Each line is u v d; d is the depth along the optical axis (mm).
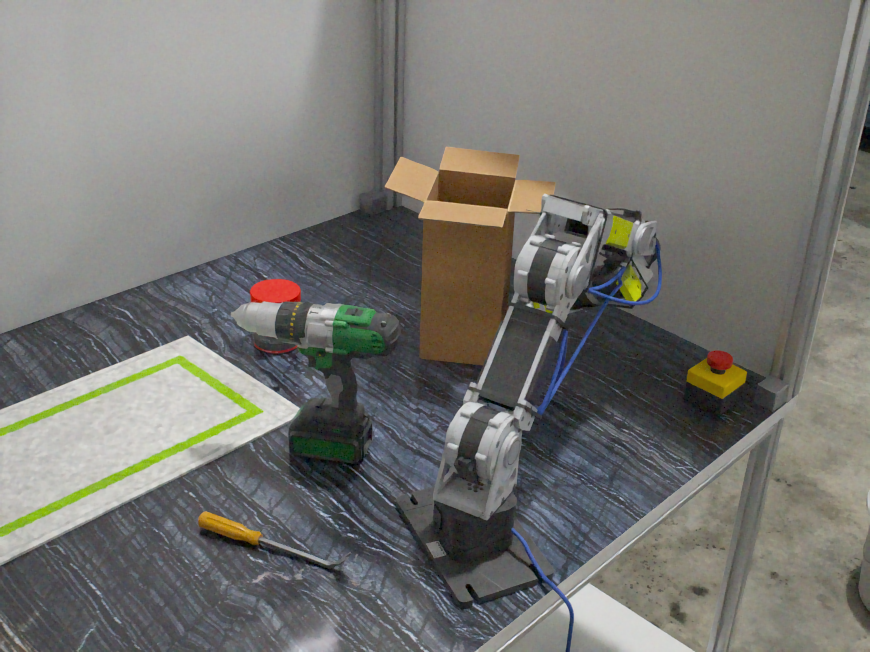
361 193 2188
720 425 1664
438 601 1291
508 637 1282
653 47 1718
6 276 1661
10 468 1415
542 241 1357
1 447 1450
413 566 1337
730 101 1662
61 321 1737
